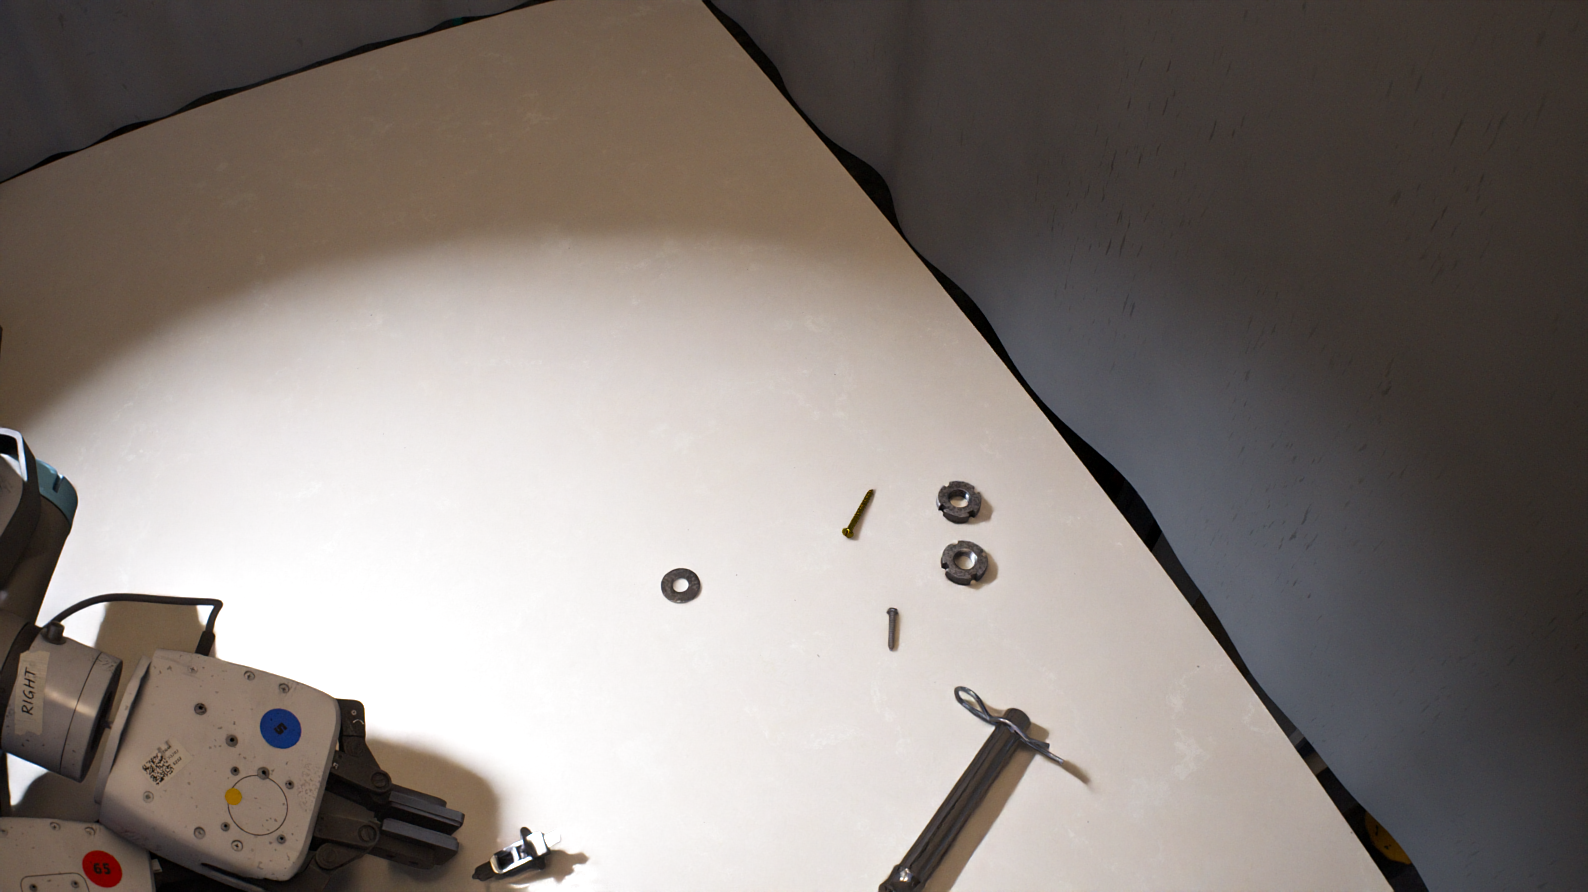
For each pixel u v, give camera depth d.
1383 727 0.505
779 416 0.714
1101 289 0.619
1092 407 0.680
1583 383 0.337
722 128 0.915
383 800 0.491
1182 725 0.577
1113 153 0.559
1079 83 0.564
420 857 0.485
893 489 0.678
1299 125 0.442
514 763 0.561
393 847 0.480
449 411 0.714
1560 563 0.372
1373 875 0.516
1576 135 0.304
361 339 0.756
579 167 0.880
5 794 0.527
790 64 0.922
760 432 0.706
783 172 0.877
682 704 0.585
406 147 0.902
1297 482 0.516
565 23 1.031
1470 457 0.399
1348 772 0.542
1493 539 0.403
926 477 0.684
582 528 0.657
